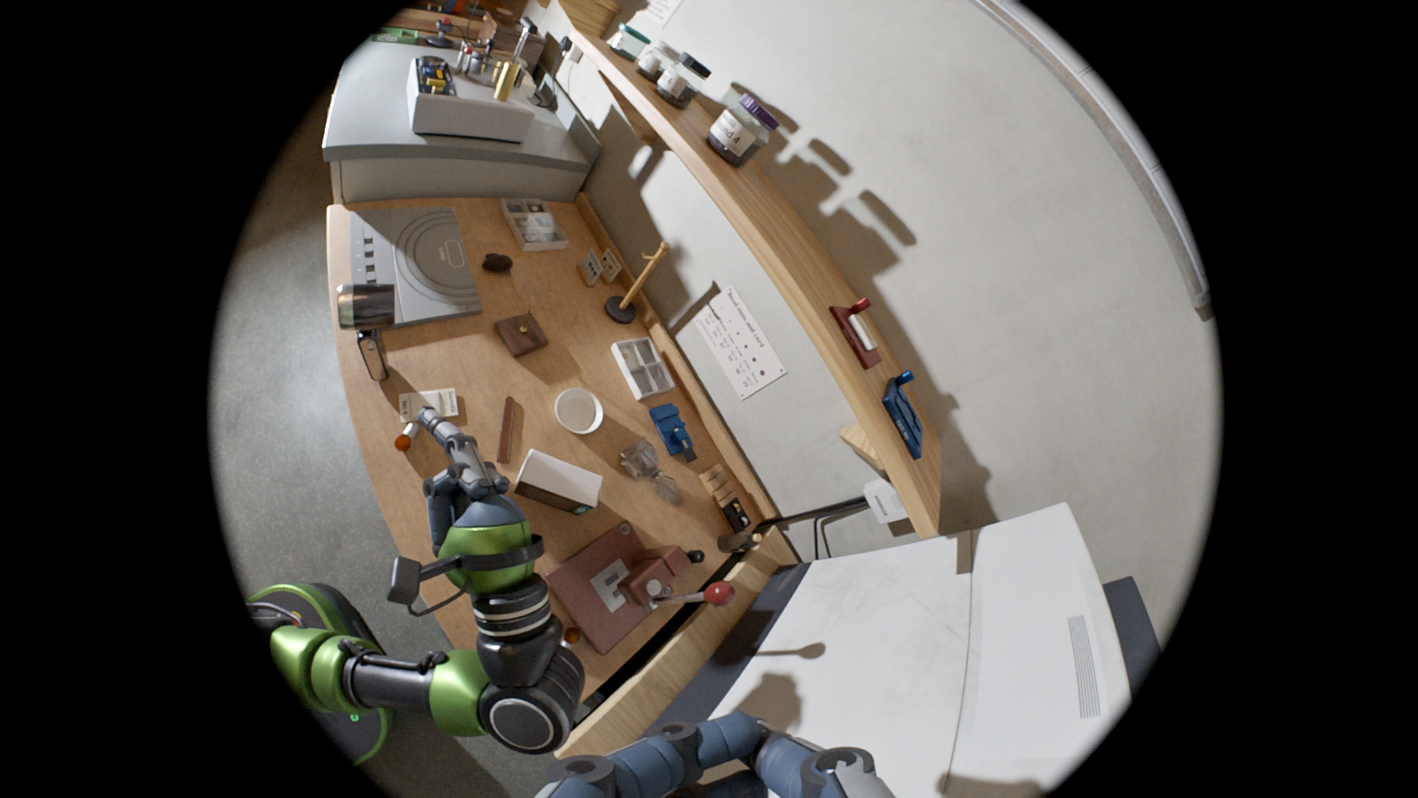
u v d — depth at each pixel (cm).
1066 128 20.6
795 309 30.9
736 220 31.2
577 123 65.9
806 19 32.7
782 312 56.5
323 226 77.3
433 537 19.1
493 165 53.0
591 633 38.3
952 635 25.6
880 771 16.6
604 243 73.5
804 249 38.7
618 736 32.7
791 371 59.4
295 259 66.8
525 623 18.0
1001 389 38.3
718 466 67.4
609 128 64.6
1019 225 29.9
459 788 46.6
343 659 14.1
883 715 21.9
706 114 47.6
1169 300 18.9
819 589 48.7
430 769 45.2
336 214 32.8
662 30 46.3
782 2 32.8
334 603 45.0
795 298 30.5
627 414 60.9
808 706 27.8
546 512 43.8
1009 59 20.6
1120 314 24.4
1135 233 19.8
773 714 28.9
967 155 30.5
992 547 32.4
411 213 43.0
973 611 26.4
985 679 18.7
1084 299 27.4
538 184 65.4
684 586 52.8
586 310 64.6
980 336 38.2
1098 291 25.7
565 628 38.0
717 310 64.5
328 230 31.5
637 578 36.4
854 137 38.4
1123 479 28.1
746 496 71.9
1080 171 21.9
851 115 37.1
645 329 73.7
